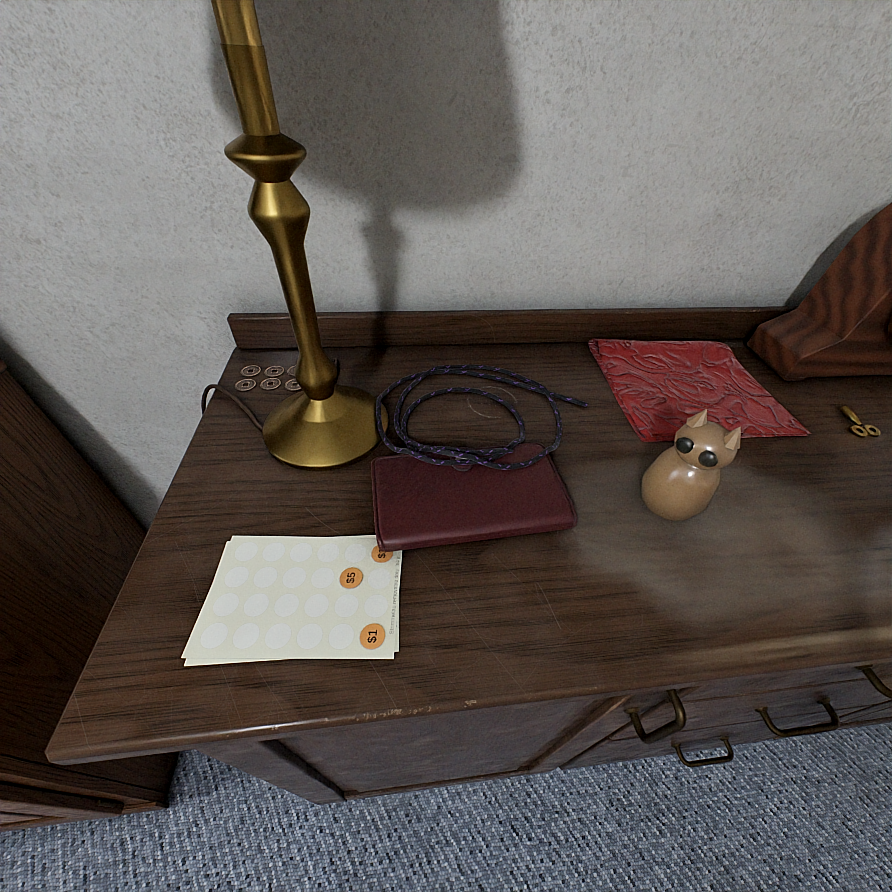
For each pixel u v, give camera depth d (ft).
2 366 1.818
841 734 3.345
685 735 2.185
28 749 1.883
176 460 2.474
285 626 1.021
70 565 2.169
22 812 2.098
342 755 1.531
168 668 0.948
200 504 1.274
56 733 0.853
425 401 1.682
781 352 1.881
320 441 1.387
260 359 1.842
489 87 1.417
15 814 2.190
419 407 1.654
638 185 1.691
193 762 3.034
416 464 1.334
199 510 1.258
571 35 1.348
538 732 1.661
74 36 1.226
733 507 1.360
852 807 3.020
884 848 2.870
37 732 1.932
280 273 1.104
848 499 1.407
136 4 1.195
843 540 1.286
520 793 2.992
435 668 0.973
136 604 1.048
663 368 1.913
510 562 1.180
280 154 0.889
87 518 2.300
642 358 1.952
